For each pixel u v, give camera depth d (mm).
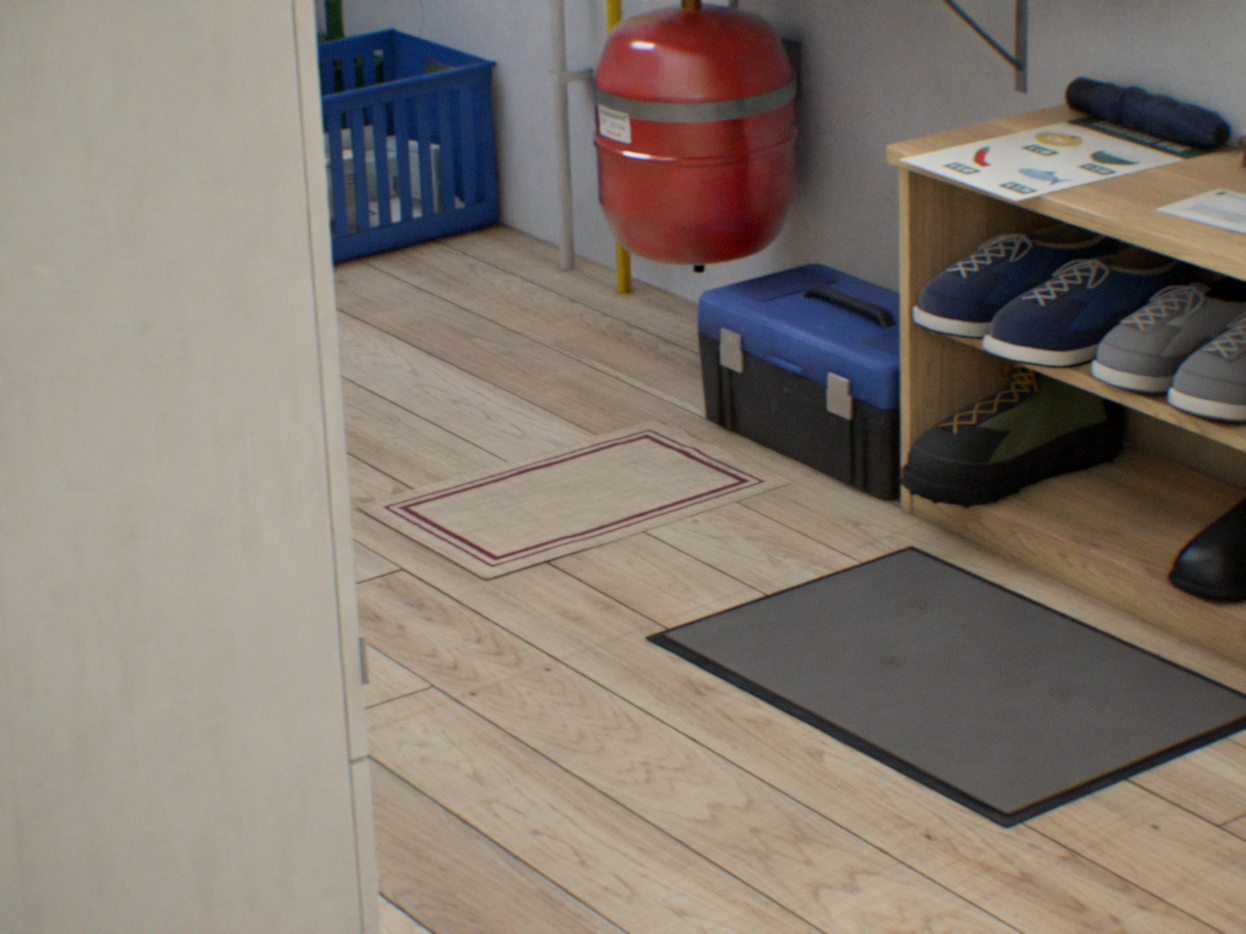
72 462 2510
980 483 3817
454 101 5143
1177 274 3749
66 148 2430
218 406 2572
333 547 2680
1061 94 3969
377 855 3195
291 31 2513
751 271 4610
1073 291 3671
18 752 2556
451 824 3250
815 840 3192
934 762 3325
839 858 3155
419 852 3197
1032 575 3777
